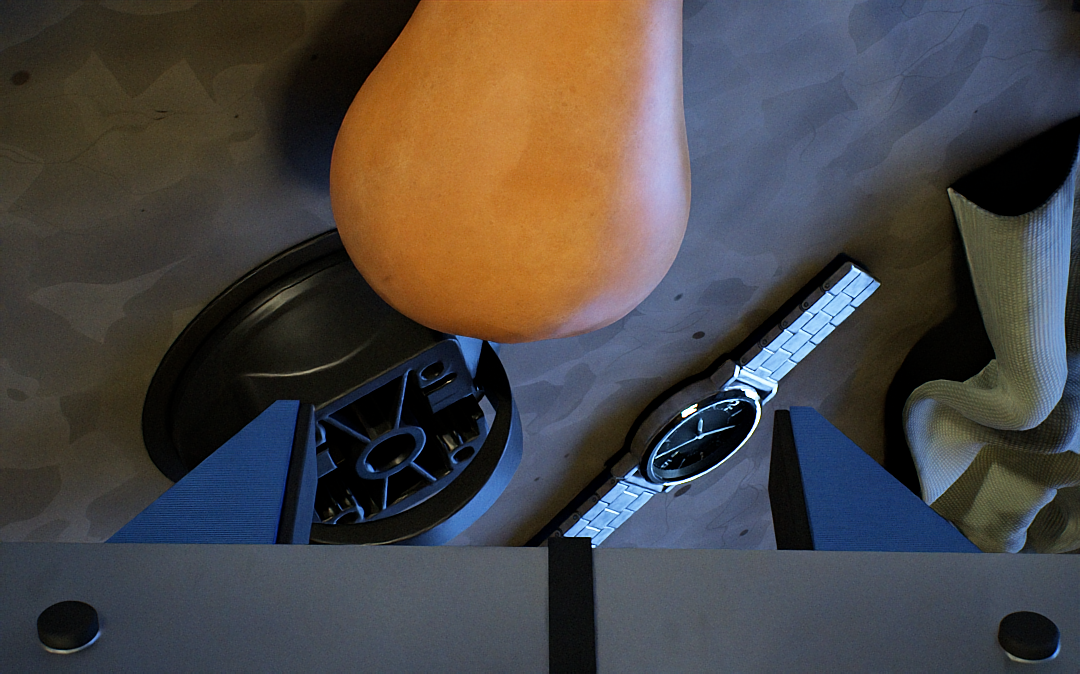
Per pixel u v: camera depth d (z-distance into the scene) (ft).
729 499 2.132
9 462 1.511
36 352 1.438
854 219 1.850
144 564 0.757
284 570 0.755
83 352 1.463
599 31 1.253
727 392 1.903
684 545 2.158
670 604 0.743
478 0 1.264
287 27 1.330
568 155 1.265
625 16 1.256
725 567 0.761
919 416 2.145
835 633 0.732
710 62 1.578
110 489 1.595
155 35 1.279
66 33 1.244
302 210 1.468
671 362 1.874
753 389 1.933
